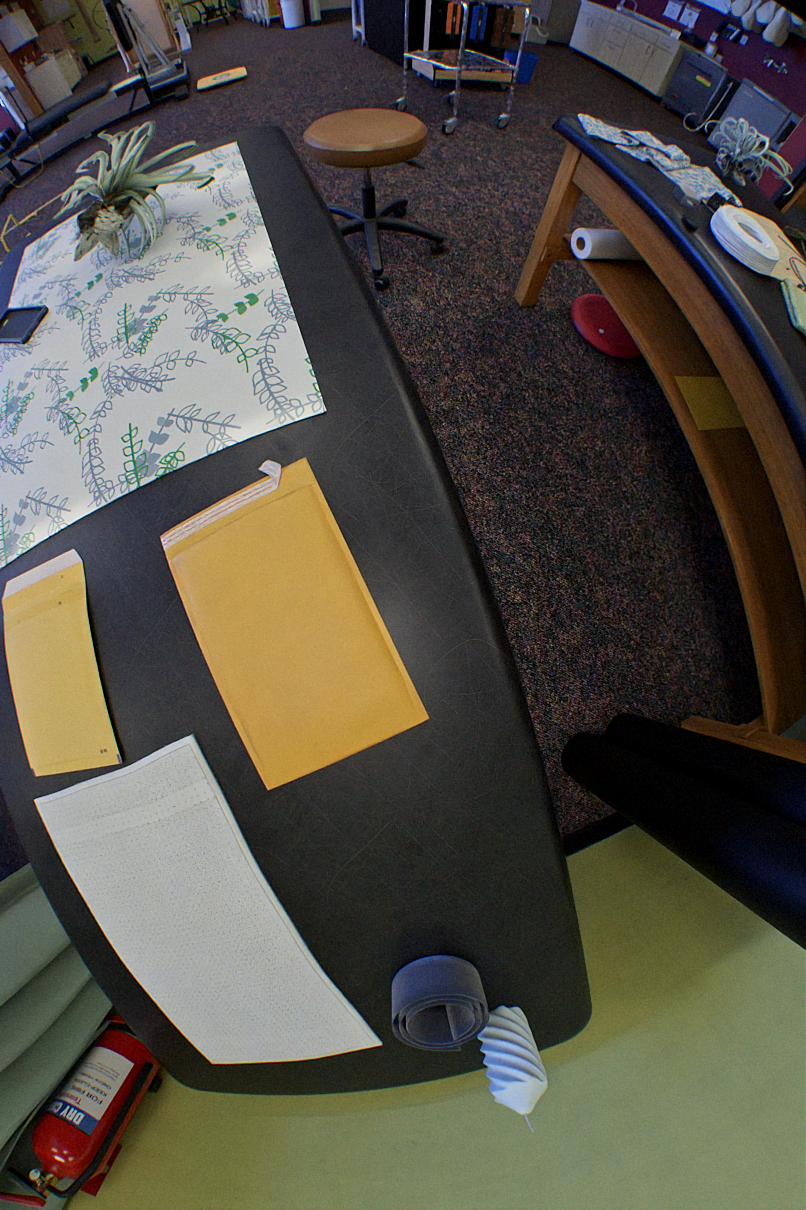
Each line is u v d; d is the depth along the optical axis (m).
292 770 0.385
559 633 1.155
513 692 0.399
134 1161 0.223
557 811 1.135
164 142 1.281
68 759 0.384
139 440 0.402
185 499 0.402
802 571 0.563
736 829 0.445
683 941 0.542
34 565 0.400
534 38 1.338
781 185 0.954
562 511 1.168
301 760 0.384
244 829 0.389
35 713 0.384
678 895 0.673
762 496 0.837
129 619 0.397
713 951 0.475
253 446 0.404
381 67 1.322
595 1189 0.150
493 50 0.950
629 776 0.782
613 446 1.176
